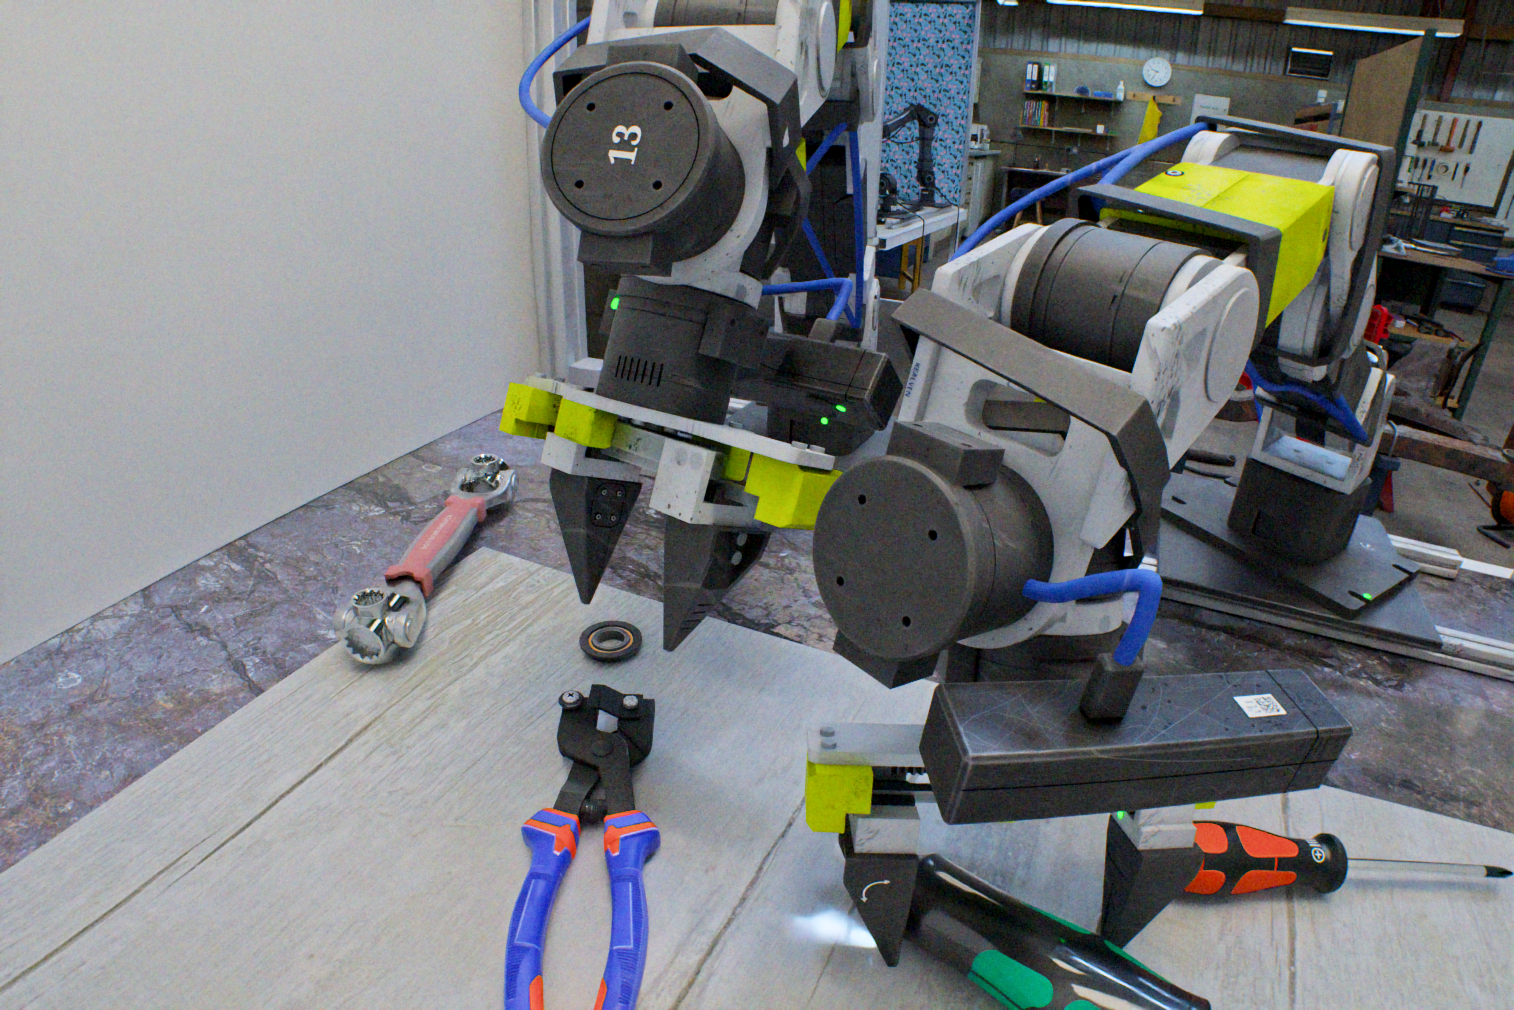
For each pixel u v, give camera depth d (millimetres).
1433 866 307
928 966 298
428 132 671
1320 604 491
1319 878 306
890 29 3551
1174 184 289
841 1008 282
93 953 273
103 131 424
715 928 315
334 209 606
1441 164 6527
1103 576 194
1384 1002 266
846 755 278
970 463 206
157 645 467
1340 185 274
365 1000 273
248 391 577
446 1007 275
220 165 504
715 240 271
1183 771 197
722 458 295
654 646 490
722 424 327
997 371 220
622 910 304
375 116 614
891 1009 282
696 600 316
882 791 290
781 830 364
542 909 304
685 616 319
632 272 254
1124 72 7600
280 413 609
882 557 219
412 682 450
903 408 262
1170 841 269
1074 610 253
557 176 237
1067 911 319
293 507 641
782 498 279
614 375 310
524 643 488
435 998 278
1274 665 475
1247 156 312
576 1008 279
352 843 342
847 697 451
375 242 654
